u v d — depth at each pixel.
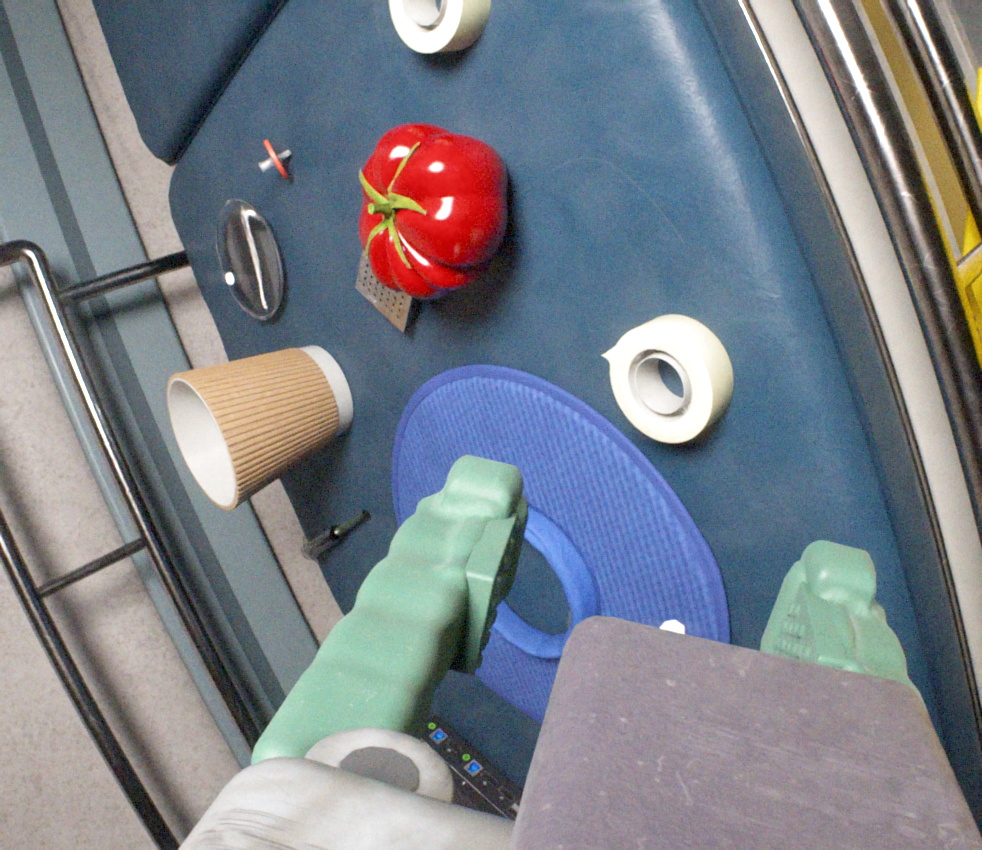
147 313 0.827
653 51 0.304
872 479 0.324
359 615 0.120
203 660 0.725
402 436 0.541
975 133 0.334
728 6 0.316
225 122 0.569
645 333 0.342
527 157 0.375
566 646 0.062
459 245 0.354
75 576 0.664
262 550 0.870
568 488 0.436
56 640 0.641
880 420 0.333
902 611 0.330
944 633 0.352
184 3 0.550
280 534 0.909
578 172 0.357
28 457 0.746
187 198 0.664
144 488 0.799
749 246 0.311
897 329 0.351
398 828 0.063
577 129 0.347
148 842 0.750
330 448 0.636
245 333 0.674
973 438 0.272
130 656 0.779
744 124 0.305
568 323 0.399
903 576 0.331
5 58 0.751
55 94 0.785
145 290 0.828
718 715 0.053
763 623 0.379
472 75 0.378
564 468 0.432
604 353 0.389
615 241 0.358
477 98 0.382
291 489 0.726
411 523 0.152
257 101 0.526
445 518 0.157
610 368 0.365
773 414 0.332
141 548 0.708
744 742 0.050
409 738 0.092
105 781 0.737
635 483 0.398
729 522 0.372
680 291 0.343
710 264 0.326
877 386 0.336
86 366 0.697
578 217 0.367
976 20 0.780
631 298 0.364
